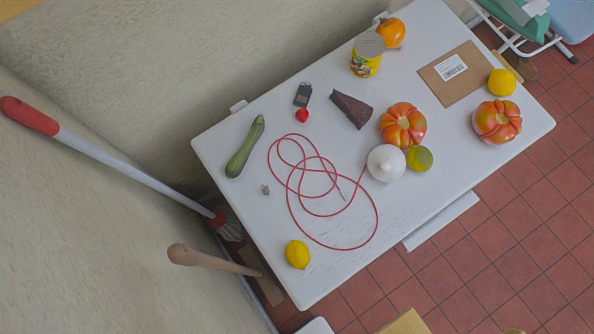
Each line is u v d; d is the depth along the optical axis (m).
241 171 1.001
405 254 1.791
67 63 0.732
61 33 0.673
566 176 1.880
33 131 0.593
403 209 0.990
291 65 1.264
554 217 1.829
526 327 1.704
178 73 0.953
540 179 1.877
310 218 0.986
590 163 1.896
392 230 0.976
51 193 0.519
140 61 0.842
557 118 1.959
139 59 0.835
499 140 0.978
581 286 1.747
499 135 0.974
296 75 1.094
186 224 1.323
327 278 0.948
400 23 1.047
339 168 1.020
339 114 1.060
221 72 1.060
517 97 1.068
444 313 1.722
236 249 1.804
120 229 0.682
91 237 0.550
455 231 1.816
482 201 1.852
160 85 0.950
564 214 1.832
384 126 0.992
